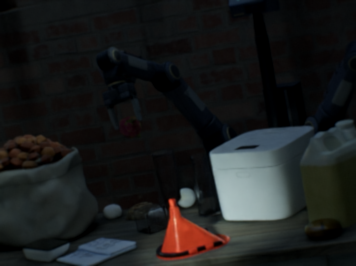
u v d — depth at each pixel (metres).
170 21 4.520
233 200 3.060
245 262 2.746
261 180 2.984
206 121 3.566
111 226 3.327
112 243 3.057
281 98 3.698
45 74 4.690
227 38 4.487
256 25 3.555
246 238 2.885
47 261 3.047
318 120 3.417
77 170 3.311
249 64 4.494
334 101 3.343
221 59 4.512
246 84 4.515
